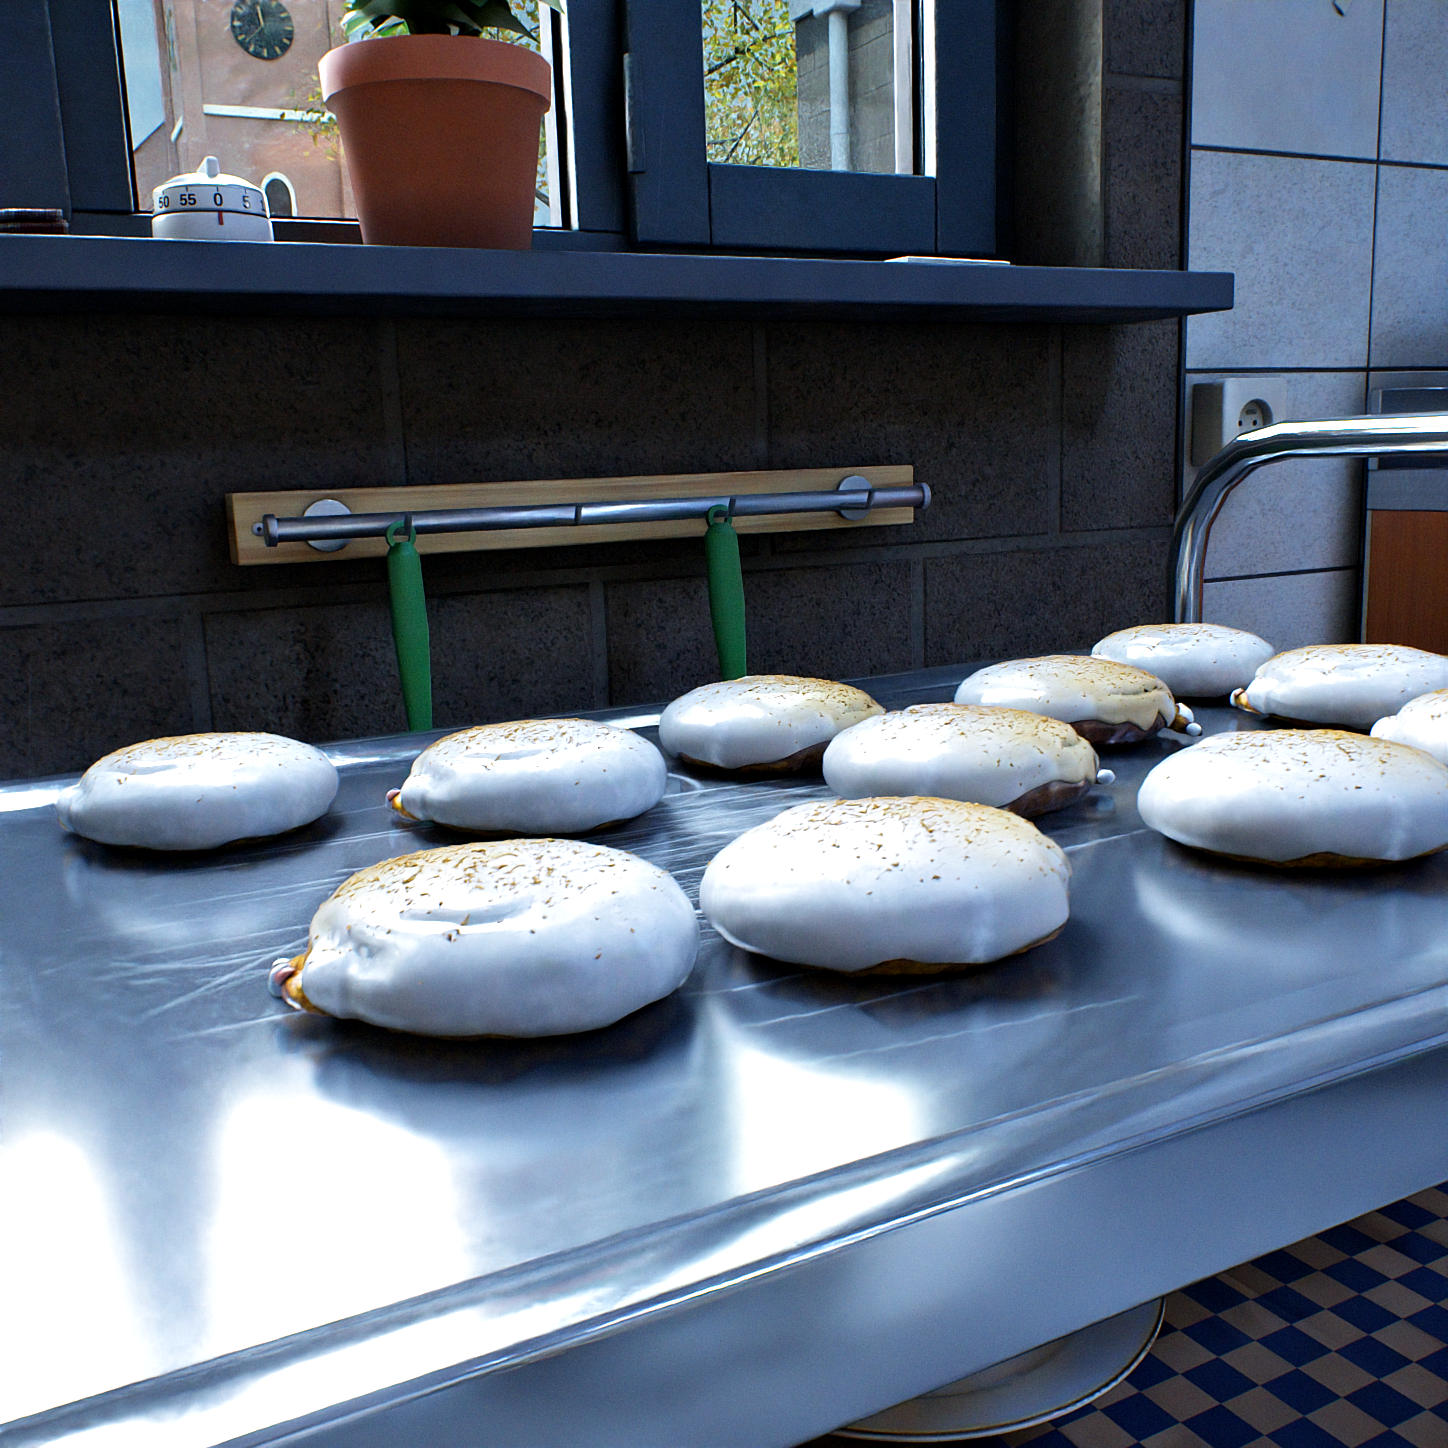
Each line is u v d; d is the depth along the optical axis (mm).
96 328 933
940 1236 260
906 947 377
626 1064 345
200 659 995
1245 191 1348
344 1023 376
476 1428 221
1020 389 1268
